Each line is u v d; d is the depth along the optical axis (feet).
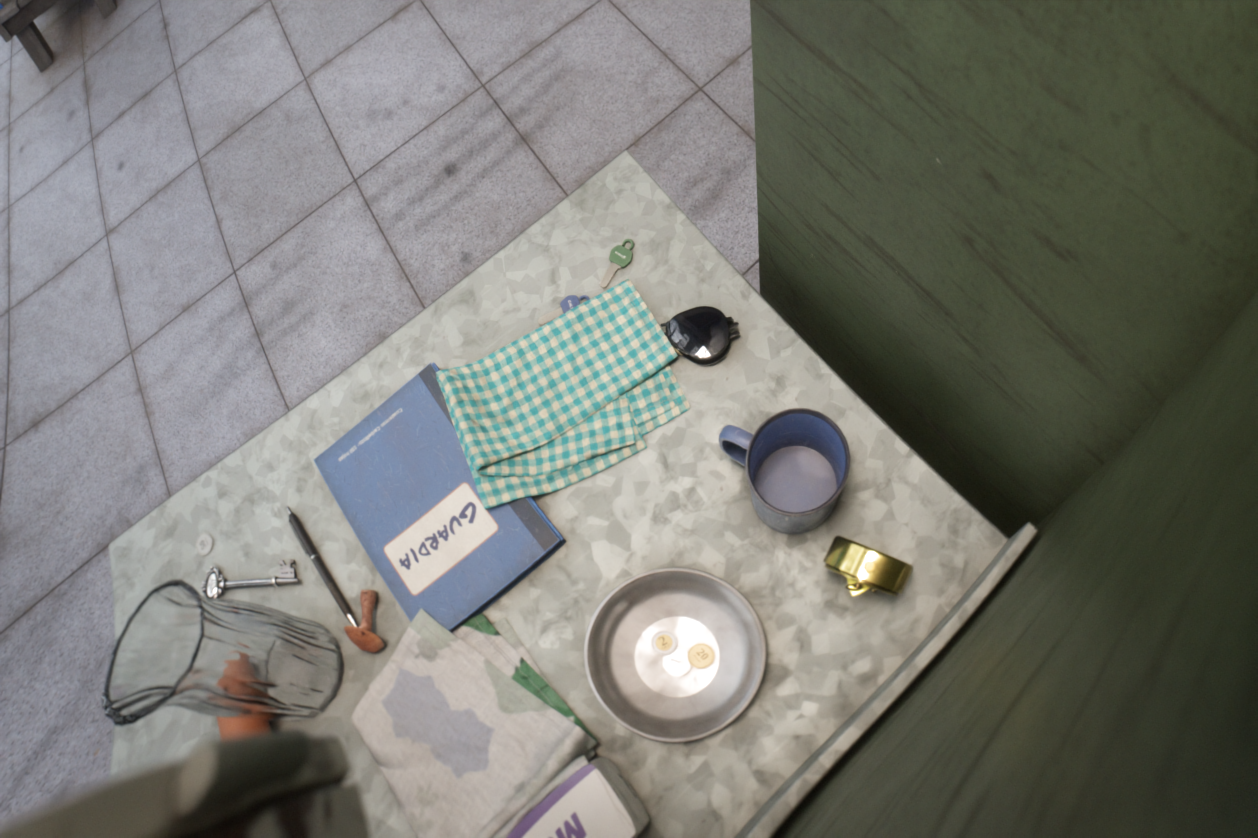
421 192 5.968
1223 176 1.008
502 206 5.841
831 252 2.256
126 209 5.935
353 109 6.567
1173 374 1.252
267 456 2.149
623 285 2.520
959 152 1.566
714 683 1.678
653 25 6.900
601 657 1.723
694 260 2.590
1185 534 0.607
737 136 6.080
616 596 1.823
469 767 1.507
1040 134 1.343
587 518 2.048
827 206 2.146
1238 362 0.853
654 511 2.053
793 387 2.272
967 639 1.421
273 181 6.108
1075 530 1.263
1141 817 0.389
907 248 1.900
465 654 1.727
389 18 7.257
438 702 1.624
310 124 6.490
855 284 2.225
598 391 2.284
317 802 0.434
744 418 2.223
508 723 1.592
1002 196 1.508
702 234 2.653
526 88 6.569
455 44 6.963
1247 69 0.906
